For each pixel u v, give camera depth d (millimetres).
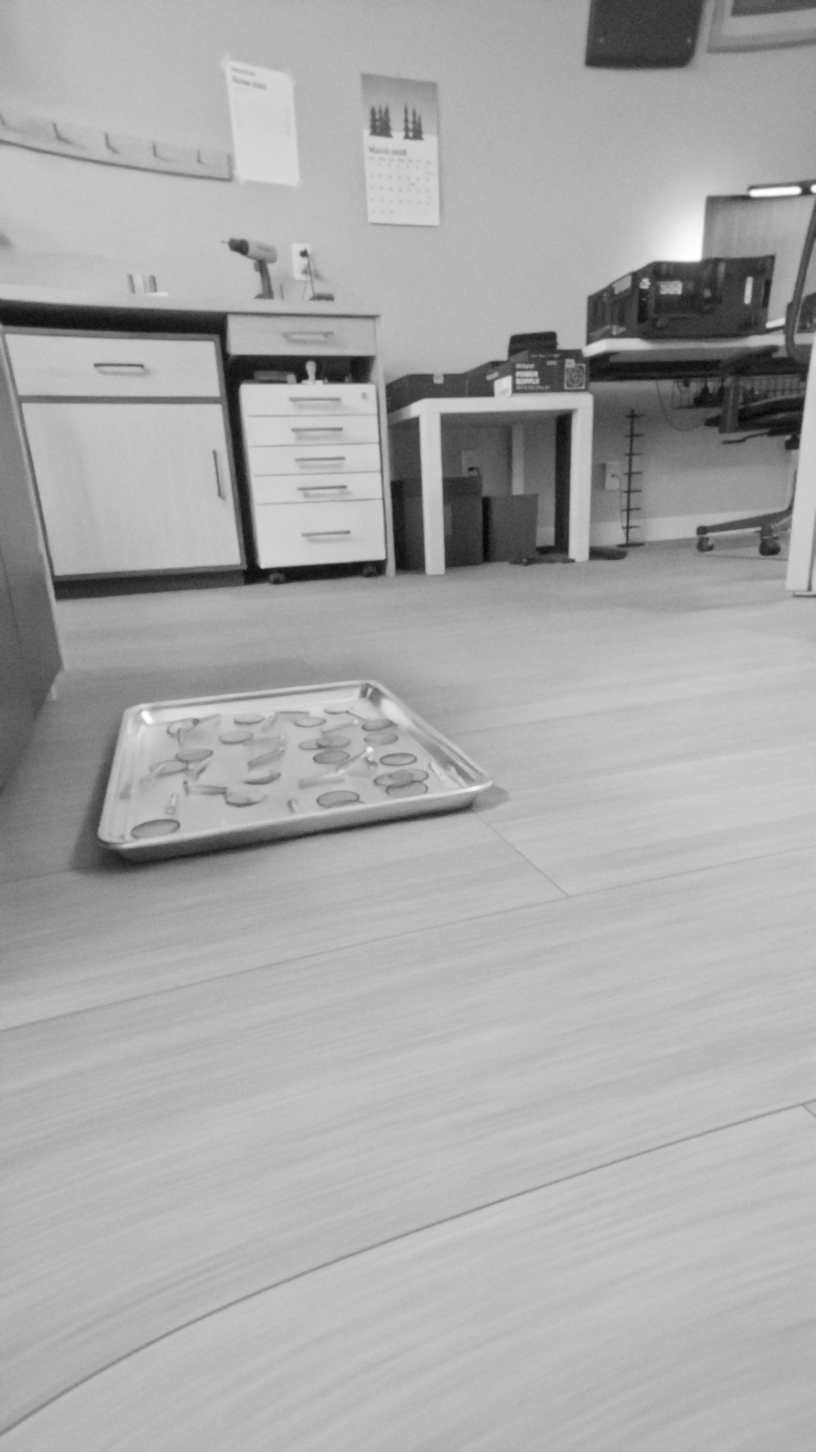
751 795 674
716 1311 269
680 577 2219
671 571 2380
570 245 3224
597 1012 407
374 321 2528
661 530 3687
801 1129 334
